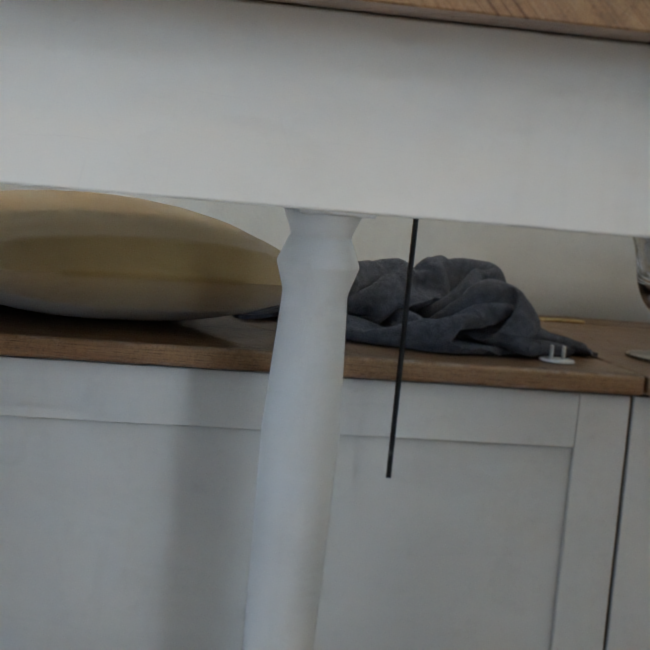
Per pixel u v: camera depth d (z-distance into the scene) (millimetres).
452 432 1803
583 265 2283
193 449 1754
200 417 1747
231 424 1754
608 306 2293
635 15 807
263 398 1759
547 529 1838
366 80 882
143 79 858
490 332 1869
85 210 1785
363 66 881
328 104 878
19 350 1681
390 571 1804
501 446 1822
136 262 1732
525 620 1839
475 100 894
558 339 1906
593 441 1836
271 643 1609
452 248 2244
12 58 845
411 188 890
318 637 1793
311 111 877
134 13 855
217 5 864
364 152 884
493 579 1828
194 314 1785
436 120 891
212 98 866
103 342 1698
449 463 1811
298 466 1599
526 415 1819
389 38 883
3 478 1716
